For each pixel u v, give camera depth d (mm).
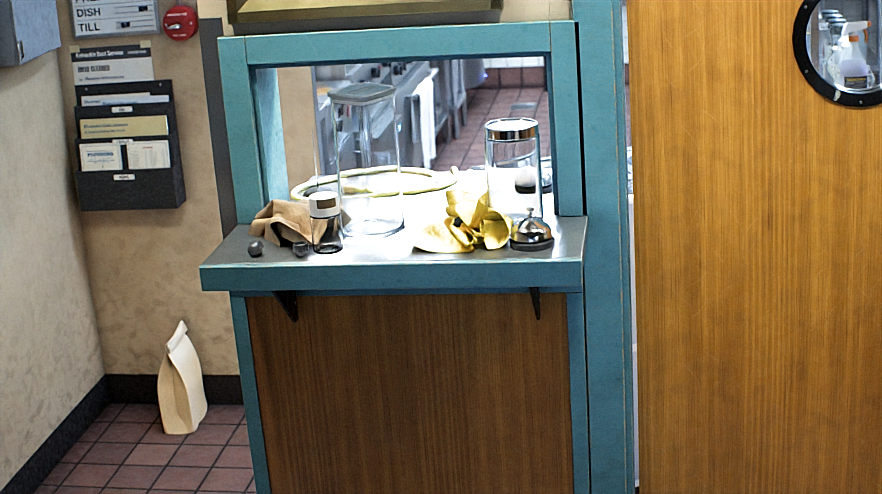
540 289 2798
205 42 2739
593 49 2626
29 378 3996
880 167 2695
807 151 2705
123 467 4131
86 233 4413
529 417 2905
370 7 2648
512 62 9108
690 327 2860
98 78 4231
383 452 2979
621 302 2787
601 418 2877
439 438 2950
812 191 2730
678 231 2796
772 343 2847
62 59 4227
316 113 4189
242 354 2938
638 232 2808
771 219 2761
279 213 2723
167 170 4208
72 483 4040
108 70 4218
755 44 2650
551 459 2931
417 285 2544
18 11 3783
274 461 3024
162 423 4428
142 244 4399
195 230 4357
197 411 4389
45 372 4109
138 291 4456
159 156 4215
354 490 3021
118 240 4406
